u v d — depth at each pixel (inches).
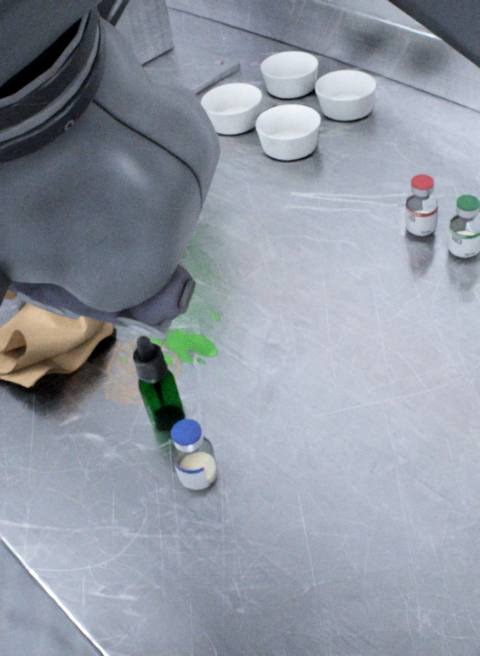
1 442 24.30
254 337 26.07
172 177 8.23
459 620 18.37
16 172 7.52
